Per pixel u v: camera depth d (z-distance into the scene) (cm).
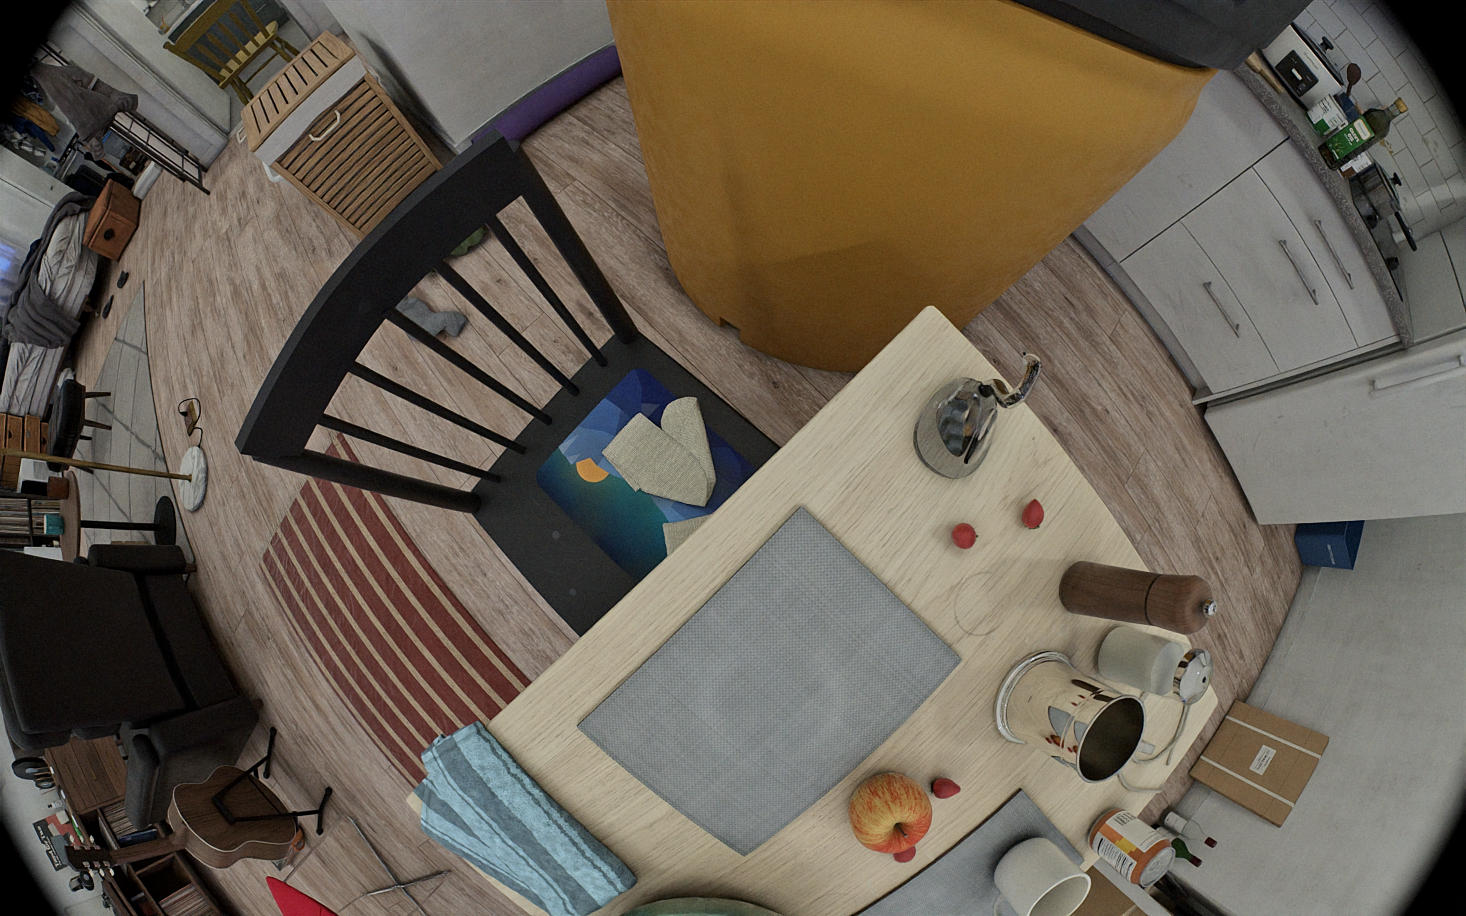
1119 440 116.1
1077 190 42.1
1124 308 121.0
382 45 74.6
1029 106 30.2
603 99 130.0
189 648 87.8
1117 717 29.7
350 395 118.8
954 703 38.7
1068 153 34.9
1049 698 32.5
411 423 117.5
